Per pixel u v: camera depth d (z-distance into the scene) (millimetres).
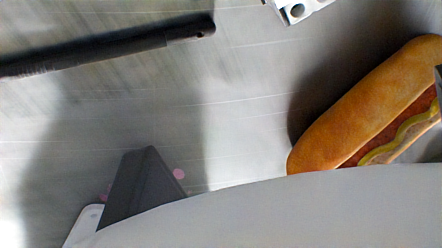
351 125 308
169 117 301
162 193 65
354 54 311
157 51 264
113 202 58
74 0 229
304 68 307
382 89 298
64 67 243
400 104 295
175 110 299
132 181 60
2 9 222
